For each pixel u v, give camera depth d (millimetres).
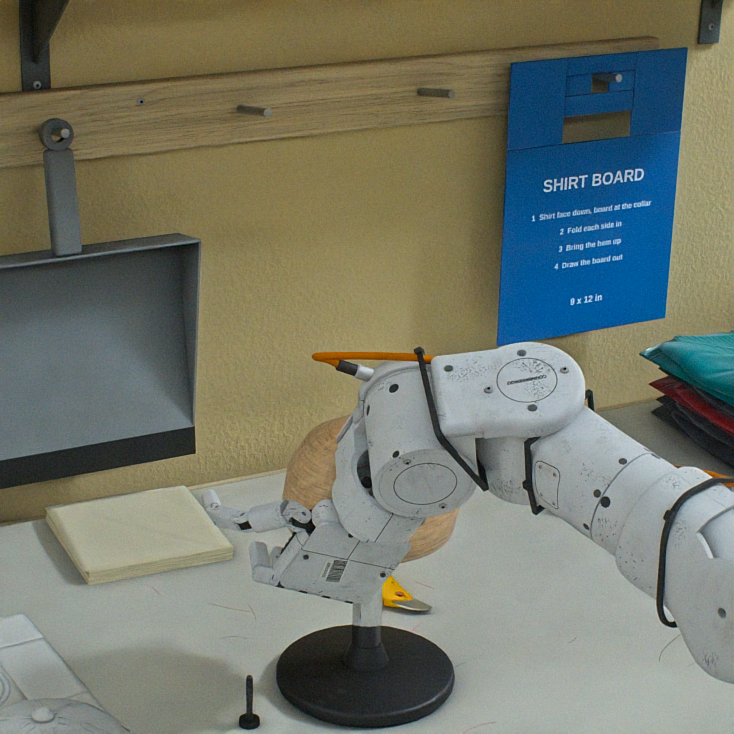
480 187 2095
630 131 2101
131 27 1838
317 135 1976
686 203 2241
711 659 1244
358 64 1949
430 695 1610
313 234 2015
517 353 1374
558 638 1736
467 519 1958
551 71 2024
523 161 2046
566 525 1952
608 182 2109
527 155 2045
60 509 1920
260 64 1917
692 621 1254
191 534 1877
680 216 2244
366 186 2026
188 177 1923
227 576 1829
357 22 1953
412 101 1993
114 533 1874
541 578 1843
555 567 1866
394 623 1753
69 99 1812
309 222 2008
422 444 1342
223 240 1967
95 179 1876
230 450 2060
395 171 2036
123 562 1818
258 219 1978
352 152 2003
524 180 2055
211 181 1937
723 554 1254
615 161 2104
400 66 1971
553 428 1333
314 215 2008
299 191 1989
